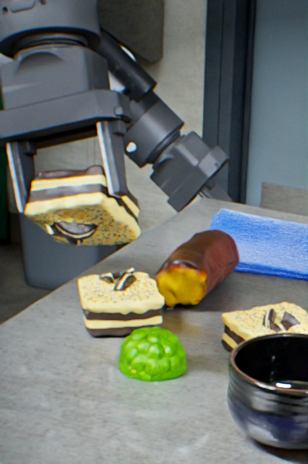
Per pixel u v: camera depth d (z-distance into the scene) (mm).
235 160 3718
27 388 1137
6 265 3860
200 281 1303
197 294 1314
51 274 3672
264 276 1437
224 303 1355
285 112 3676
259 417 1028
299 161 3718
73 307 1314
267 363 1114
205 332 1280
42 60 1054
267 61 3638
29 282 3709
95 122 1055
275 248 1499
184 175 1694
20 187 1072
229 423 1104
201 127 3674
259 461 1046
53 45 1050
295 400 1011
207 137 3666
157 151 1687
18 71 1061
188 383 1171
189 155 1676
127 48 3663
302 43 3582
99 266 1427
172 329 1281
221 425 1100
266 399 1018
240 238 1517
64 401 1119
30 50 1051
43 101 1053
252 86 3682
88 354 1212
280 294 1390
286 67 3625
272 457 1054
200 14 3547
